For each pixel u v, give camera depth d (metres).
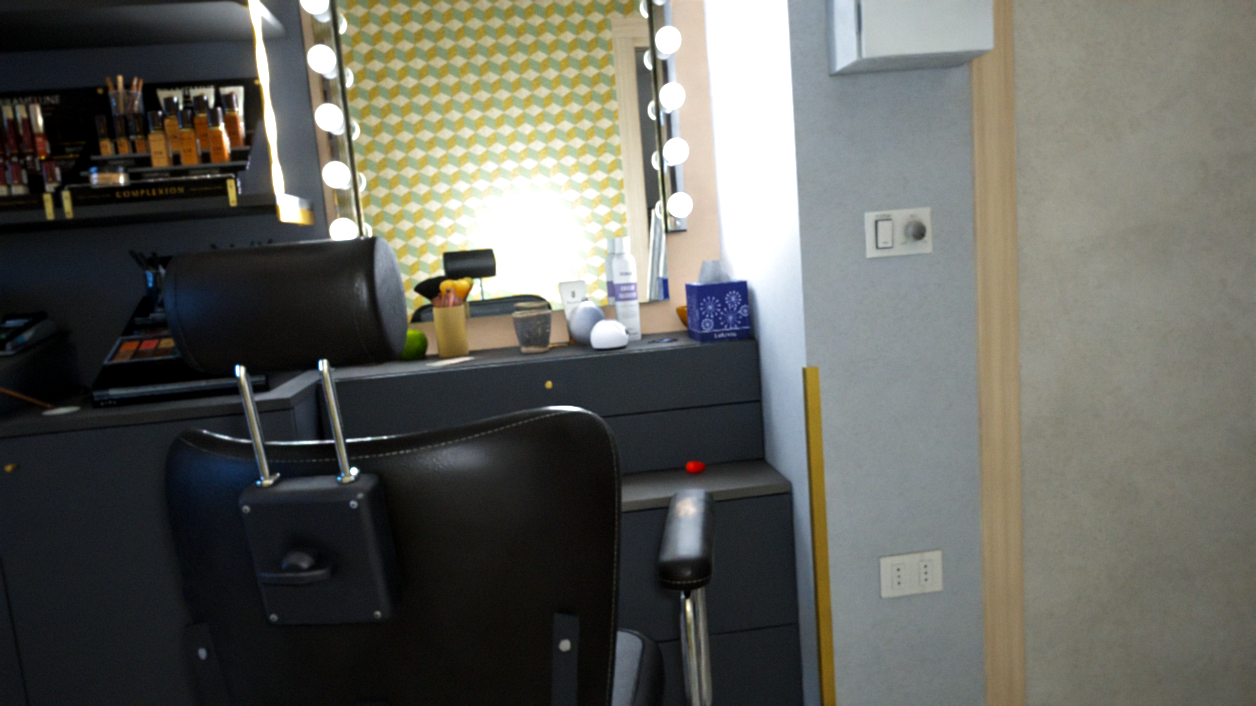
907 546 1.533
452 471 0.786
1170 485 1.672
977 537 1.548
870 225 1.440
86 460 1.454
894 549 1.530
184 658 1.518
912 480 1.518
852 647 1.544
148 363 1.591
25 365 1.659
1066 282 1.590
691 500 1.214
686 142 1.987
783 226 1.518
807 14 1.390
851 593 1.531
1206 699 1.745
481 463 0.793
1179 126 1.579
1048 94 1.540
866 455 1.501
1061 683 1.698
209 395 1.555
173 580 1.498
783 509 1.624
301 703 0.864
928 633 1.560
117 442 1.457
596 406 1.732
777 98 1.481
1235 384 1.662
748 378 1.765
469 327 1.979
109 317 1.859
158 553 1.489
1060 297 1.593
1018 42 1.520
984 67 1.424
